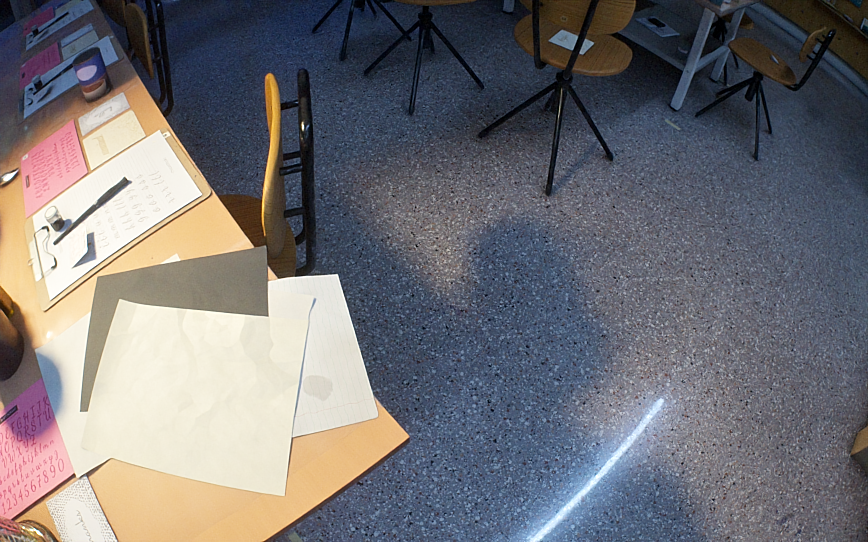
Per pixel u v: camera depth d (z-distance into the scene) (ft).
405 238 5.390
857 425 3.975
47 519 1.292
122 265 2.052
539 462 4.007
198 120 6.592
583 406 4.321
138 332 1.843
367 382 1.797
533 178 6.019
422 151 6.222
